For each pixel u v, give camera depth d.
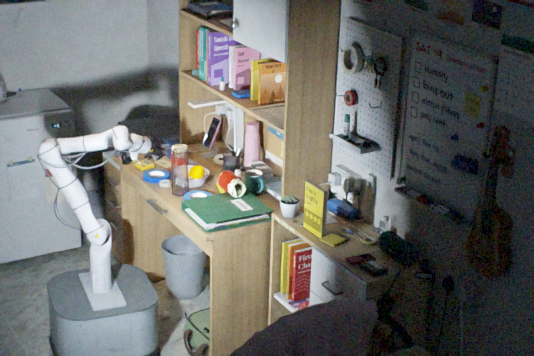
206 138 4.637
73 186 4.034
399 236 3.531
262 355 3.066
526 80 2.919
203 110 4.762
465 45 3.139
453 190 3.310
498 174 3.108
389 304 3.291
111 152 5.055
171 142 4.626
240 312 4.026
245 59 4.307
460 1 3.125
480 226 3.123
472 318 3.352
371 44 3.567
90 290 4.241
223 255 3.873
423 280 3.476
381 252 3.559
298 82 3.757
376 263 3.429
